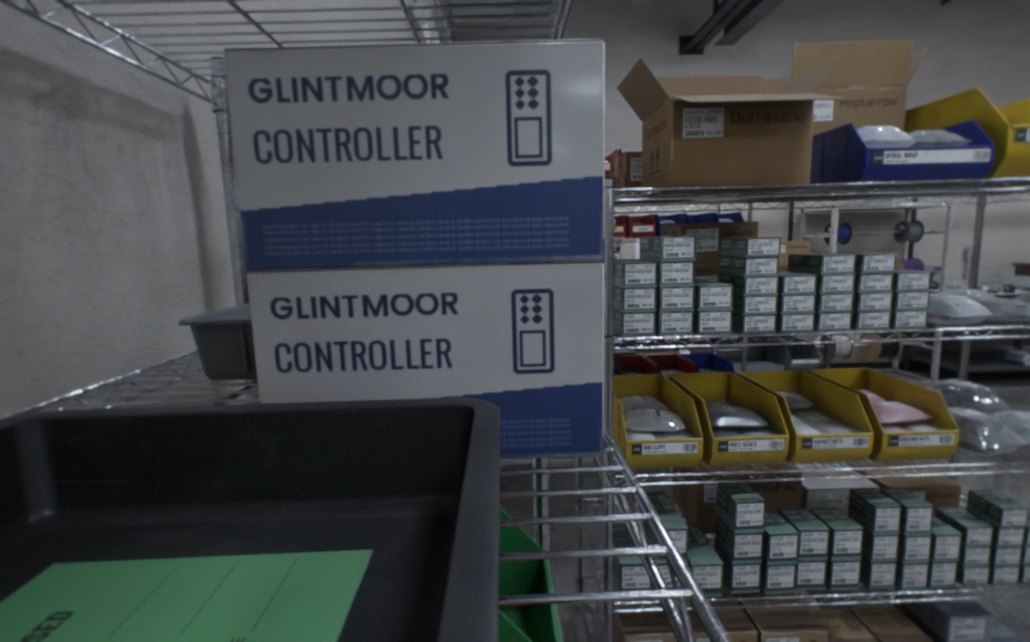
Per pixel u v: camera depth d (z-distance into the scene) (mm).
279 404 238
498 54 259
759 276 1348
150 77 648
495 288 277
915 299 1361
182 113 711
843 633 1580
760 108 1290
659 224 2862
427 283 276
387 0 2090
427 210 270
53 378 496
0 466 214
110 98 580
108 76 578
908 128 1628
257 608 169
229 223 728
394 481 232
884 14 5087
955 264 5469
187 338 708
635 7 5042
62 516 228
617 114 5188
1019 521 1462
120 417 230
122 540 213
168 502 231
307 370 283
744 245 1344
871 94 1589
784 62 5139
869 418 1470
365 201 269
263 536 213
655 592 179
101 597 176
